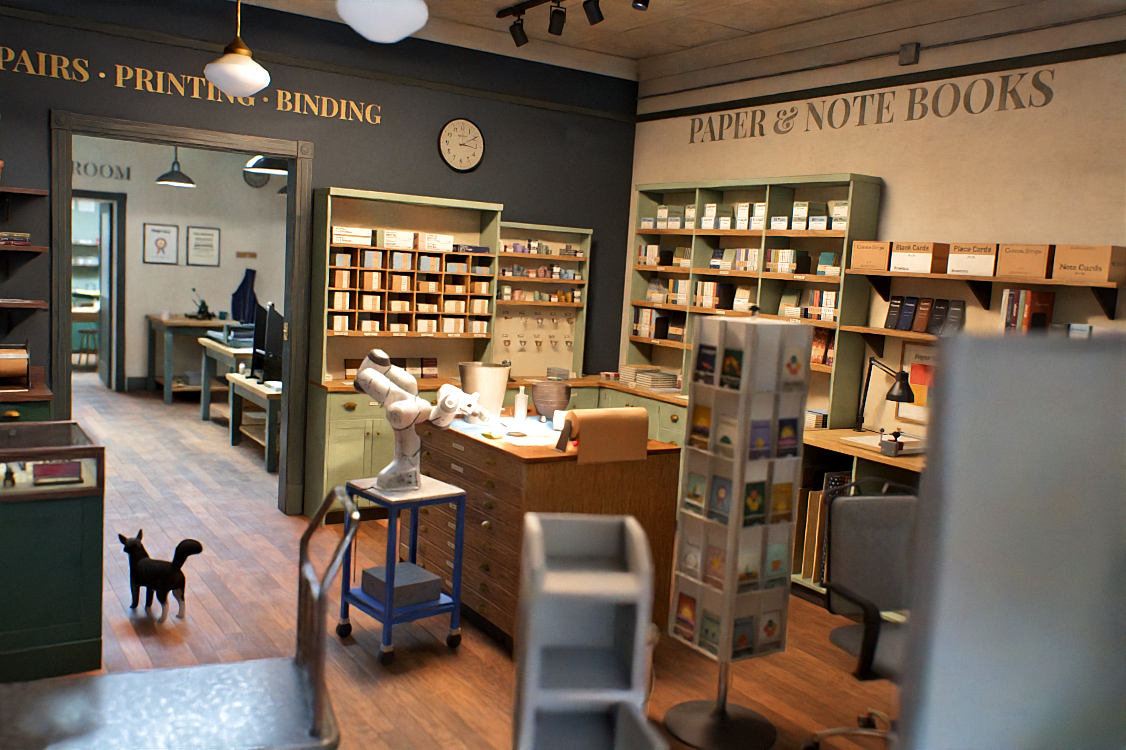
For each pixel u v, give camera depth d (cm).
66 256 551.6
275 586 506.3
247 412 924.5
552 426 500.0
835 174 554.6
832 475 526.8
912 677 155.5
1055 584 175.7
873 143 567.4
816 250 600.3
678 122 712.2
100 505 391.5
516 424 499.0
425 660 425.8
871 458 490.1
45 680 322.7
